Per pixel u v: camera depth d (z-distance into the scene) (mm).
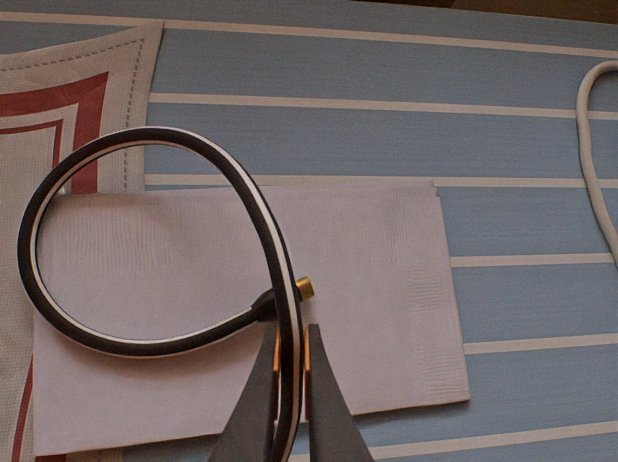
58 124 230
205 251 221
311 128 253
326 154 250
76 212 214
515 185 266
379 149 256
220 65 253
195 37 254
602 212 265
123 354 198
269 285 223
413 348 229
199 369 208
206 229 223
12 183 219
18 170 221
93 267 210
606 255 265
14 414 197
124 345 198
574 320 252
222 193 230
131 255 214
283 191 236
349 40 270
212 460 104
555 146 277
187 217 223
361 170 252
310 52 264
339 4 275
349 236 236
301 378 161
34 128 227
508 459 228
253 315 208
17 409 197
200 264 219
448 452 224
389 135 260
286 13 267
